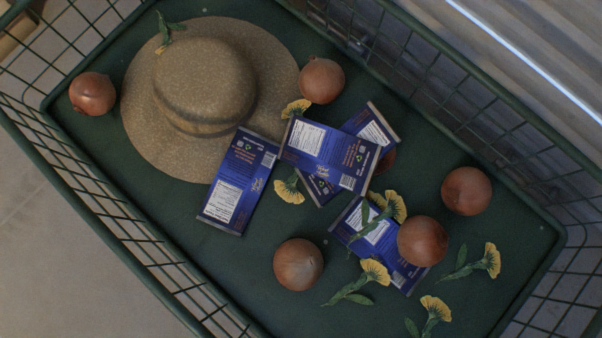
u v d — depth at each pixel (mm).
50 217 934
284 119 683
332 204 661
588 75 630
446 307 622
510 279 631
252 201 651
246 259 645
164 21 730
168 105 602
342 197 663
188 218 660
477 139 958
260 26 732
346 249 646
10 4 929
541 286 883
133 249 916
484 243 644
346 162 596
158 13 742
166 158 673
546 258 625
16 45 1029
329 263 642
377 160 573
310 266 569
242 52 705
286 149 655
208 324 879
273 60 705
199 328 428
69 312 887
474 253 641
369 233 634
